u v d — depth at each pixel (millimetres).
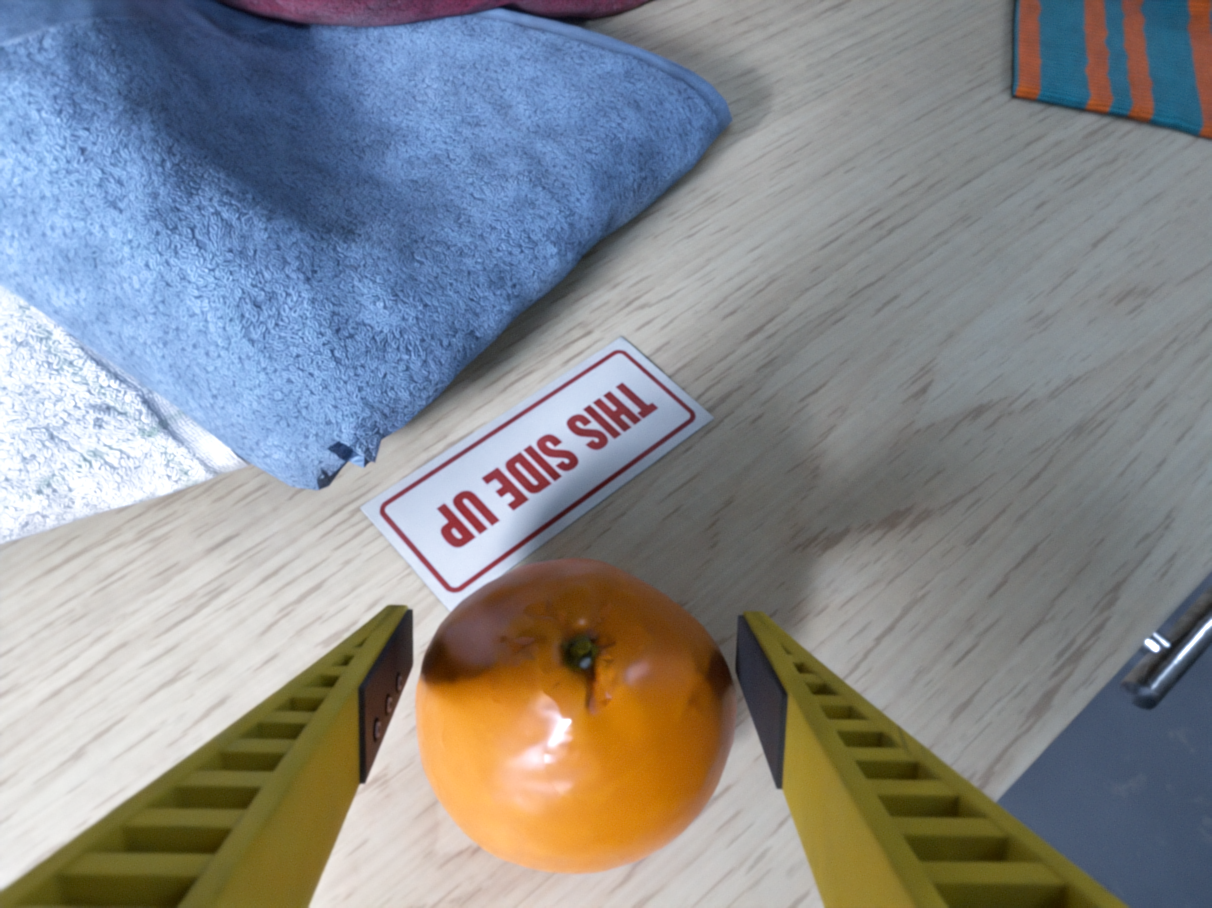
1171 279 295
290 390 192
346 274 205
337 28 289
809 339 273
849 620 225
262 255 196
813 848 127
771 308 279
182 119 210
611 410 254
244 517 231
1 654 209
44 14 204
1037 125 334
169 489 221
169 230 191
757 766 205
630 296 279
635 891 189
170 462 218
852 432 255
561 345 267
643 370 262
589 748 158
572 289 279
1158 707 1109
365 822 194
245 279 193
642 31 353
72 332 207
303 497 235
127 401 216
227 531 229
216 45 252
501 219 236
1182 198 316
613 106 270
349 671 147
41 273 195
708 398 259
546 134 262
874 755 123
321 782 123
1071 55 352
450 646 173
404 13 278
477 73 279
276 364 192
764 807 200
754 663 167
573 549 231
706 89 290
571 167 251
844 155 319
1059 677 220
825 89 339
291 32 285
